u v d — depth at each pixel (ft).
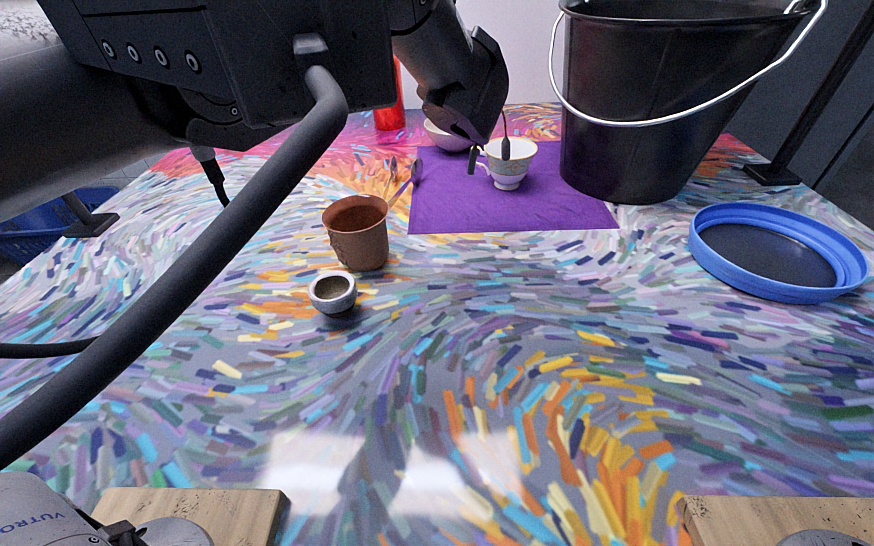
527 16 2.814
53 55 0.407
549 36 2.898
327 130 0.190
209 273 0.175
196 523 0.929
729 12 1.843
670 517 0.931
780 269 1.535
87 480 1.075
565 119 1.968
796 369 1.213
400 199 2.153
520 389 1.214
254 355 1.376
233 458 1.099
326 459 1.082
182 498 0.974
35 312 1.613
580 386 1.210
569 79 1.818
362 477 1.040
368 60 0.310
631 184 1.881
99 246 1.964
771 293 1.409
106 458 1.120
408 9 0.842
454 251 1.768
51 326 1.545
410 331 1.420
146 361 1.383
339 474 1.049
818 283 1.474
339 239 1.549
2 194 0.399
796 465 1.002
